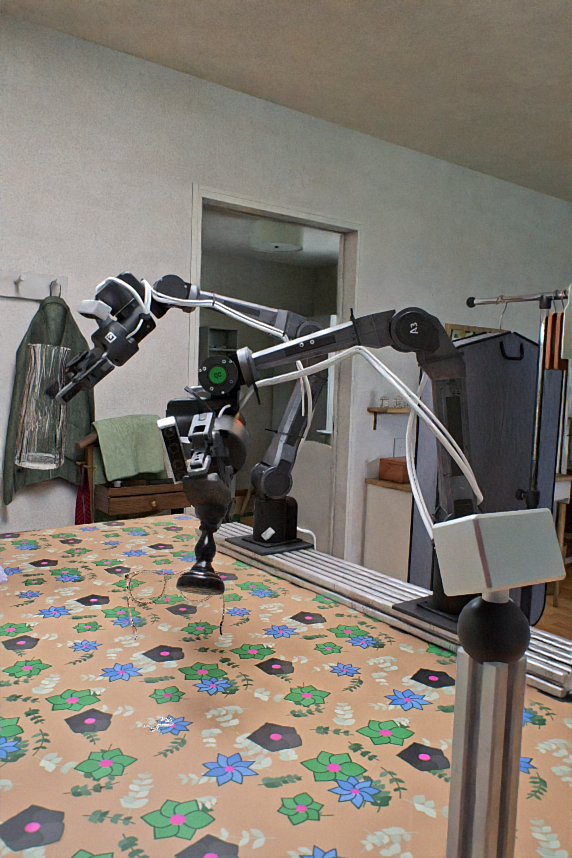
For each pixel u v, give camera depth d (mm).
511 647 254
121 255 2544
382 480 3342
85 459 2409
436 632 933
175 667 830
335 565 1207
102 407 2550
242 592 1123
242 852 514
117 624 964
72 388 1120
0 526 2362
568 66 2471
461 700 268
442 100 2810
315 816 559
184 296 1202
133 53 2486
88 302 1162
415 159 3444
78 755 635
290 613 1032
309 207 3061
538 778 623
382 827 548
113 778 601
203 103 2696
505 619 256
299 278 7199
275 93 2797
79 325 2470
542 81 2601
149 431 2495
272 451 1307
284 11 2163
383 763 639
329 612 1042
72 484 2505
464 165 3648
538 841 538
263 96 2831
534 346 2026
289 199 2990
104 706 729
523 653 259
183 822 546
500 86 2658
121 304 1171
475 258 3800
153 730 682
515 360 1975
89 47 2406
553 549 261
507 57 2418
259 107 2855
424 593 1055
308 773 619
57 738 663
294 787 597
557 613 3729
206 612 1024
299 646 908
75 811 555
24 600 1049
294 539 1331
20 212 2313
